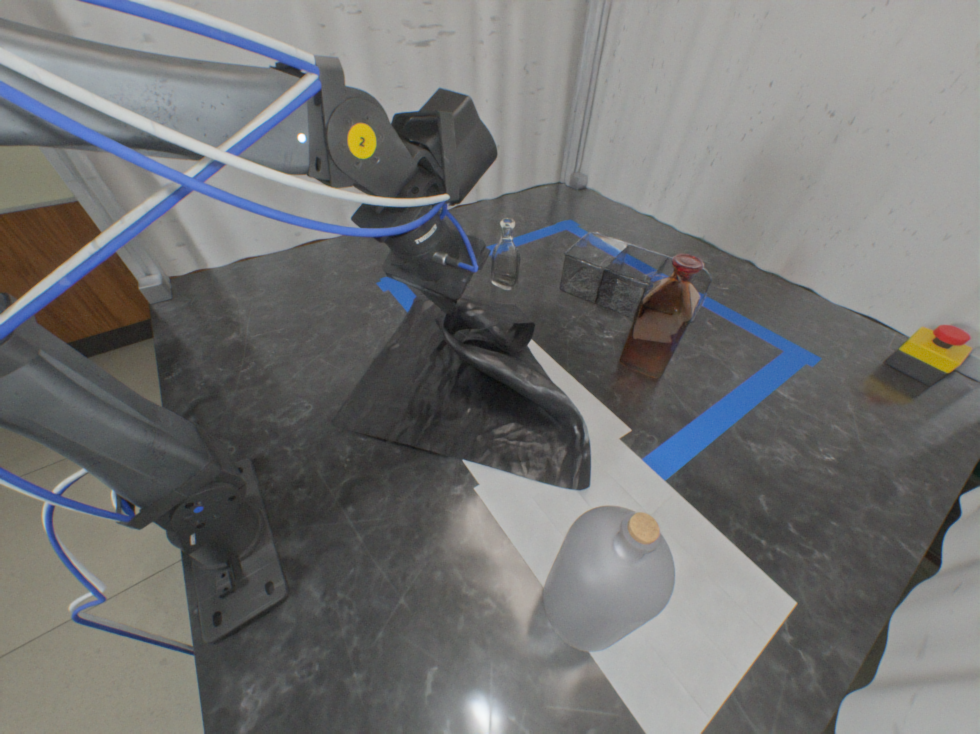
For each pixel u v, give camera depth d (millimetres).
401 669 347
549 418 546
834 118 685
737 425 554
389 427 529
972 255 616
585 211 1063
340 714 324
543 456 504
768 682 348
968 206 599
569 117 1101
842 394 604
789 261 827
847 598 399
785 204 796
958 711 250
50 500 238
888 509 470
